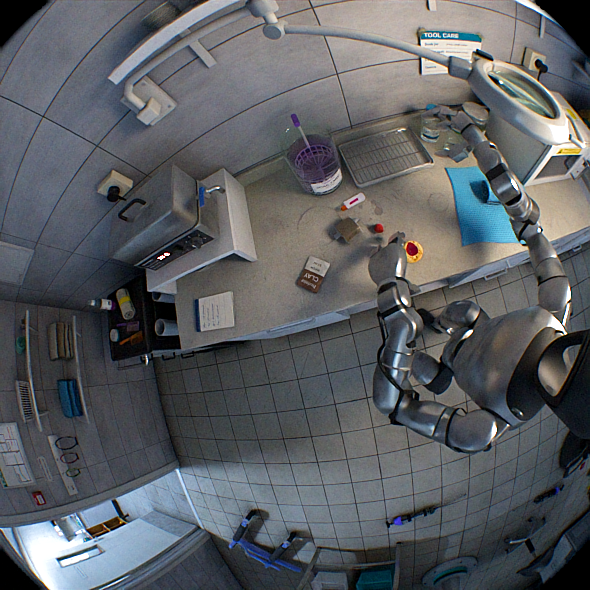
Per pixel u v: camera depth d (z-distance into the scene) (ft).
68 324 3.744
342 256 1.999
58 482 2.261
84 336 4.575
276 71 1.230
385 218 1.901
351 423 4.419
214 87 1.251
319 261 2.042
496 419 0.811
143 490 6.477
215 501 5.270
